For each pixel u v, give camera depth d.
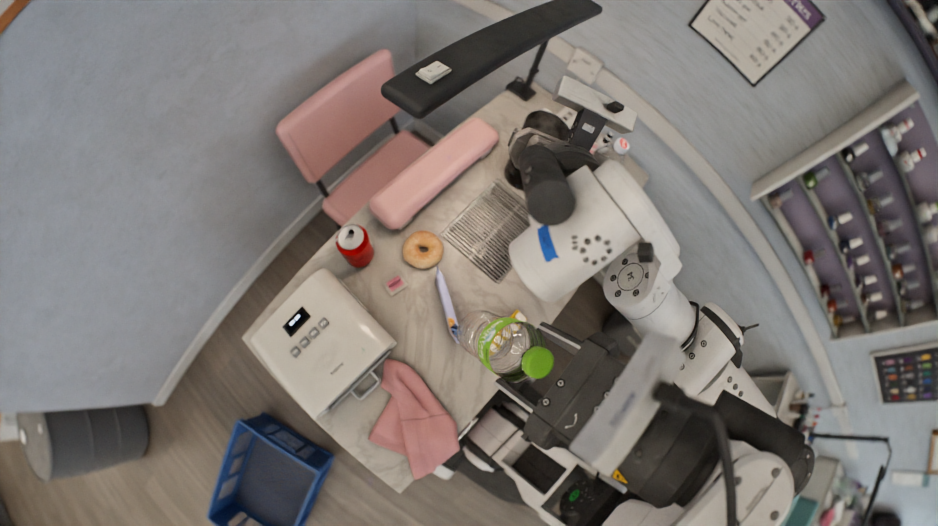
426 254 0.707
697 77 0.515
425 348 0.688
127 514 0.957
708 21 0.377
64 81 0.205
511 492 1.163
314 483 1.024
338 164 1.384
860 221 0.328
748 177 0.588
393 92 0.277
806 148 0.385
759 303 0.810
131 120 0.424
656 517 0.336
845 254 0.404
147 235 0.684
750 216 0.646
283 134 0.708
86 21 0.169
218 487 0.965
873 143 0.211
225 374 1.300
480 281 0.731
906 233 0.203
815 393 0.719
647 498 0.182
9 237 0.220
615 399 0.170
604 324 1.537
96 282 0.558
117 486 0.996
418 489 1.286
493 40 0.308
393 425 0.636
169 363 1.124
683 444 0.172
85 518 0.824
